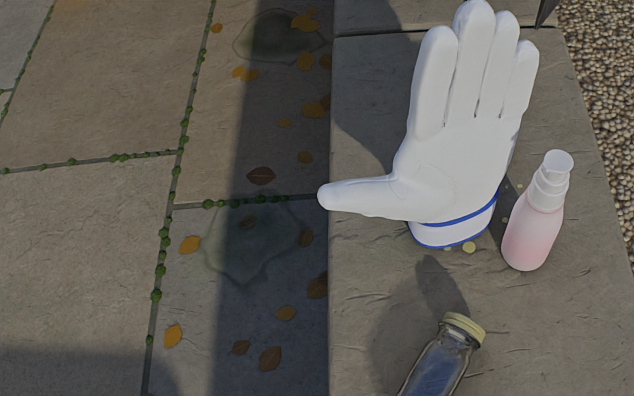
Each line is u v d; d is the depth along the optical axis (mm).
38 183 1145
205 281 1022
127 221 1089
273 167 1141
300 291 1009
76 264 1043
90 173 1152
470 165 342
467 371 383
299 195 1110
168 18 1397
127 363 944
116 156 1169
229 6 1404
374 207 326
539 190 328
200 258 1046
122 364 943
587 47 1162
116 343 963
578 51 1156
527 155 469
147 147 1182
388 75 517
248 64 1291
